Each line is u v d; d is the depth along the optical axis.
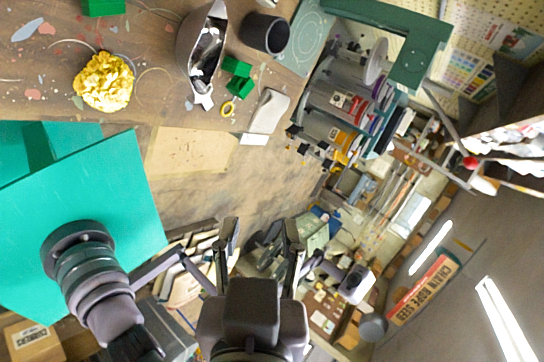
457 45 0.699
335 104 0.899
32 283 0.475
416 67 0.505
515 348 0.858
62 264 0.443
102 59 0.303
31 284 0.473
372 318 2.822
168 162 1.738
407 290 2.565
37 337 1.000
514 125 0.513
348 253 5.886
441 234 3.469
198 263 2.075
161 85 0.440
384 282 5.278
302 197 5.069
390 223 5.345
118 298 0.446
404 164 5.222
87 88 0.300
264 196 3.485
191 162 1.938
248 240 3.954
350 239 6.107
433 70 1.058
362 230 5.914
